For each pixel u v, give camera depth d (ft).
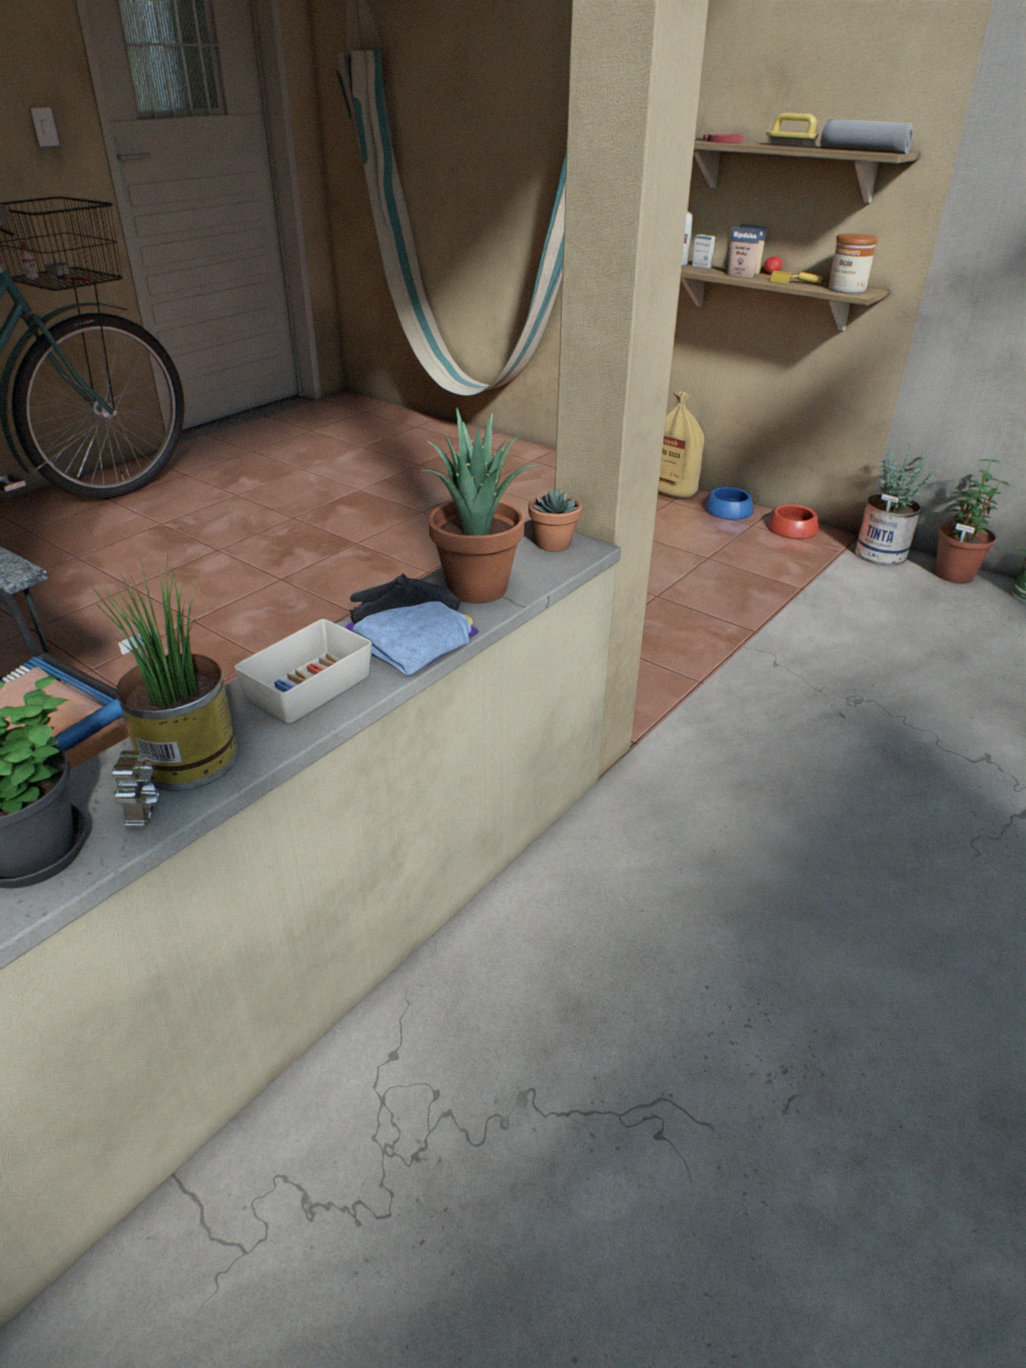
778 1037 4.935
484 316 12.177
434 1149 4.418
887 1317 3.802
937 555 9.330
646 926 5.576
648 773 6.775
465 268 12.011
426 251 12.293
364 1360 3.676
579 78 4.372
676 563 9.602
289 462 11.987
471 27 10.367
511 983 5.228
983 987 5.197
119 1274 3.934
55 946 3.242
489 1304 3.853
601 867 5.985
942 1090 4.669
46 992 3.285
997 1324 3.772
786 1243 4.056
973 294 8.413
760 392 10.203
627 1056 4.841
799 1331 3.763
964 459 9.140
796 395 9.954
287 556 9.712
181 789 3.674
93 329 10.033
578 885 5.853
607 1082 4.716
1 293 9.118
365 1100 4.629
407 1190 4.253
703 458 11.054
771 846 6.146
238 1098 4.510
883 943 5.464
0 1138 3.360
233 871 3.859
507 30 10.110
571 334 5.079
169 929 3.678
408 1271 3.960
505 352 12.232
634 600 6.080
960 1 7.456
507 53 10.239
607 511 5.491
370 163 11.671
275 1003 4.463
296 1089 4.676
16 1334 3.731
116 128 10.710
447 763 4.914
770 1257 4.007
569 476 5.554
